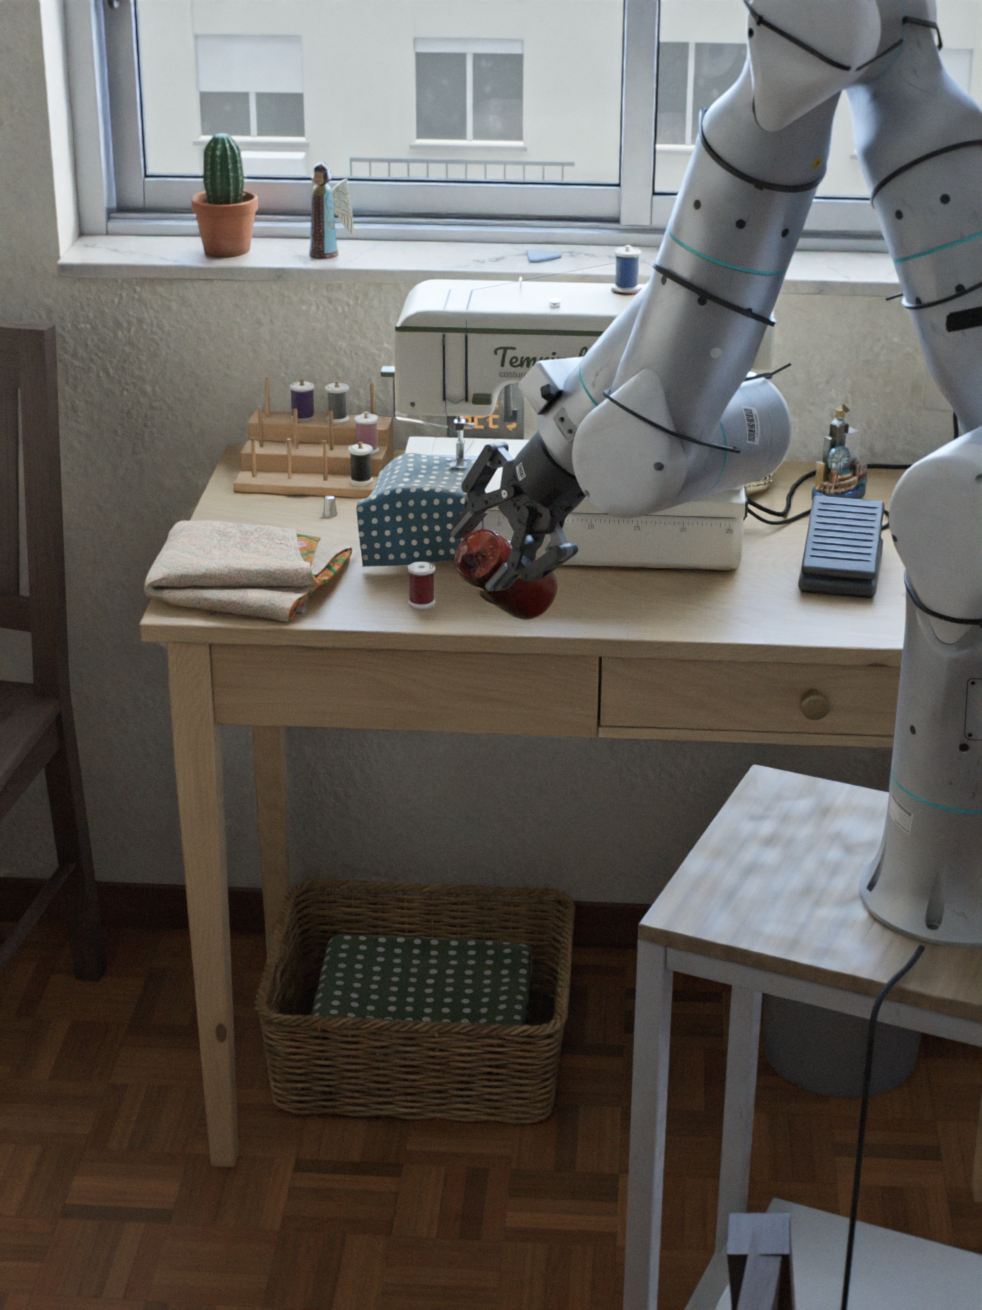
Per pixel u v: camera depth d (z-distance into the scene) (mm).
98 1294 2519
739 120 1742
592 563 2477
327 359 2798
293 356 2799
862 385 2764
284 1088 2790
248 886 3153
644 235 2801
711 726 2399
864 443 2797
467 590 2437
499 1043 2721
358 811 3086
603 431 1876
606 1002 3027
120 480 2891
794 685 2370
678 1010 3011
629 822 3063
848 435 2625
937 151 1731
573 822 3070
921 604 1781
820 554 2434
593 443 1885
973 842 1850
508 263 2736
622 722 2404
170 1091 2850
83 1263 2564
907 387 2761
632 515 1884
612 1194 2676
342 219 2752
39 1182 2690
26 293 2787
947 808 1842
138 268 2736
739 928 1900
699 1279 2544
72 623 2988
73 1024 2977
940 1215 2641
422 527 2457
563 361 2081
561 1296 2519
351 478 2677
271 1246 2592
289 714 2430
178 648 2397
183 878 3155
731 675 2370
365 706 2419
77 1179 2696
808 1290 2169
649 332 1841
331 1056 2753
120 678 3020
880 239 2785
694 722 2398
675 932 1895
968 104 1750
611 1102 2834
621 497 1880
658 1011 1936
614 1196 2672
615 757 3020
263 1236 2607
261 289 2763
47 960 3111
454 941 2971
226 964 2589
